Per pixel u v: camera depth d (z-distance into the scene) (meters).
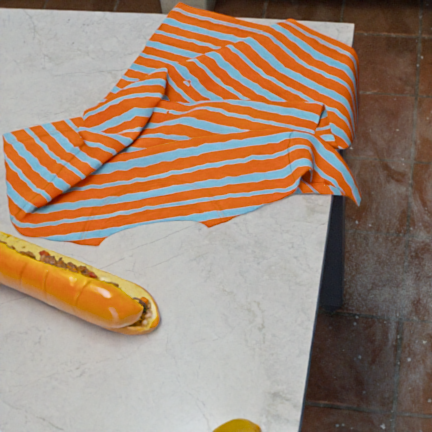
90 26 1.361
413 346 1.779
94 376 1.020
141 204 1.153
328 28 1.306
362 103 2.160
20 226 1.142
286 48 1.270
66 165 1.177
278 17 2.364
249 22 1.328
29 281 1.033
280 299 1.053
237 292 1.065
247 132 1.182
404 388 1.729
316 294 1.052
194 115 1.197
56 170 1.179
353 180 1.156
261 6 2.395
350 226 1.959
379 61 2.236
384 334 1.801
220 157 1.170
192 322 1.048
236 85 1.255
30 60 1.331
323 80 1.243
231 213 1.129
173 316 1.055
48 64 1.322
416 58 2.230
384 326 1.811
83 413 0.995
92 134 1.177
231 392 0.992
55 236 1.136
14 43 1.357
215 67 1.260
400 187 2.006
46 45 1.347
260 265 1.083
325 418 1.711
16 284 1.048
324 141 1.158
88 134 1.179
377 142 2.087
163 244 1.115
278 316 1.041
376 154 2.067
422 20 2.309
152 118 1.222
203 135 1.196
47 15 1.386
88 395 1.007
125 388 1.007
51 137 1.234
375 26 2.309
